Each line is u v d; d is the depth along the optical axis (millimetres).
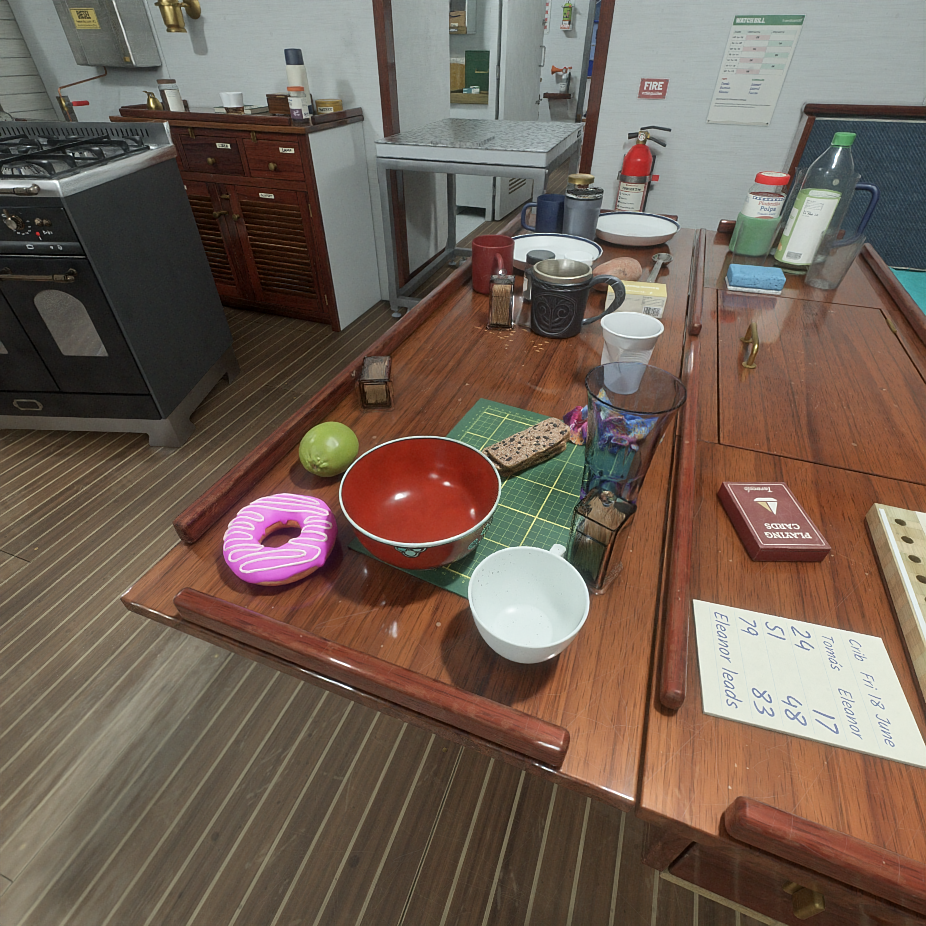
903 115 1652
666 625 416
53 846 920
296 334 2520
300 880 882
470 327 876
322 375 2210
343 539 503
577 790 346
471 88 3699
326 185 2190
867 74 1676
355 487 480
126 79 2616
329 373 2224
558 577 411
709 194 2022
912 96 1670
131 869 894
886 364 773
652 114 1935
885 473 579
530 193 4612
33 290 1439
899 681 391
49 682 1154
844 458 599
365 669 368
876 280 1042
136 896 866
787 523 493
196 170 2274
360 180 2414
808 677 390
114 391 1647
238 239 2417
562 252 1163
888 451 610
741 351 806
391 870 892
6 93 2669
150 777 1005
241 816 954
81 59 2455
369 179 2474
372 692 377
